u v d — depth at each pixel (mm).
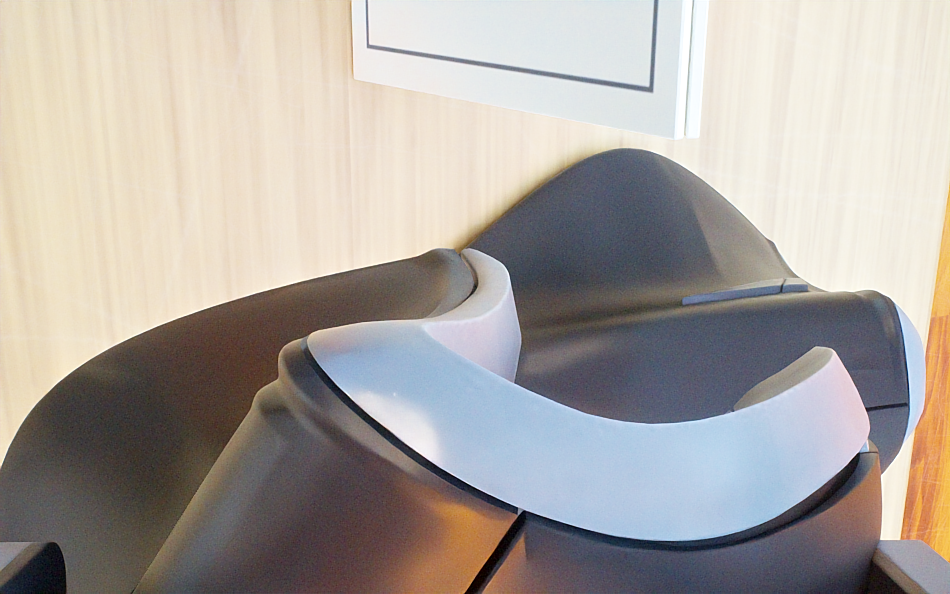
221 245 232
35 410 135
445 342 91
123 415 129
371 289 132
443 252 135
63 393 134
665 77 173
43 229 218
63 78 211
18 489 133
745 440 90
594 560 80
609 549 81
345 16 227
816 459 99
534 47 192
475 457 79
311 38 226
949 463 1441
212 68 221
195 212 228
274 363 126
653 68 175
